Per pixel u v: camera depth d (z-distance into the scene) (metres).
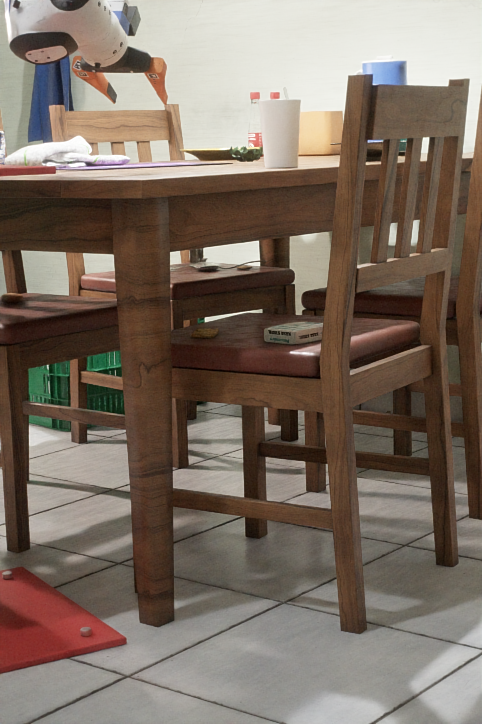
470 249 2.797
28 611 2.367
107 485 3.250
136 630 2.296
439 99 2.316
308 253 4.048
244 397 2.300
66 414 3.168
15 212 2.390
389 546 2.714
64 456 3.558
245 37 4.076
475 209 2.777
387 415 2.988
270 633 2.265
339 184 2.138
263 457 2.781
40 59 2.306
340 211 2.144
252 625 2.304
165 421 2.269
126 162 3.017
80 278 3.609
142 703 2.001
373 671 2.094
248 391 2.294
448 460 2.552
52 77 4.535
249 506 2.329
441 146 2.371
